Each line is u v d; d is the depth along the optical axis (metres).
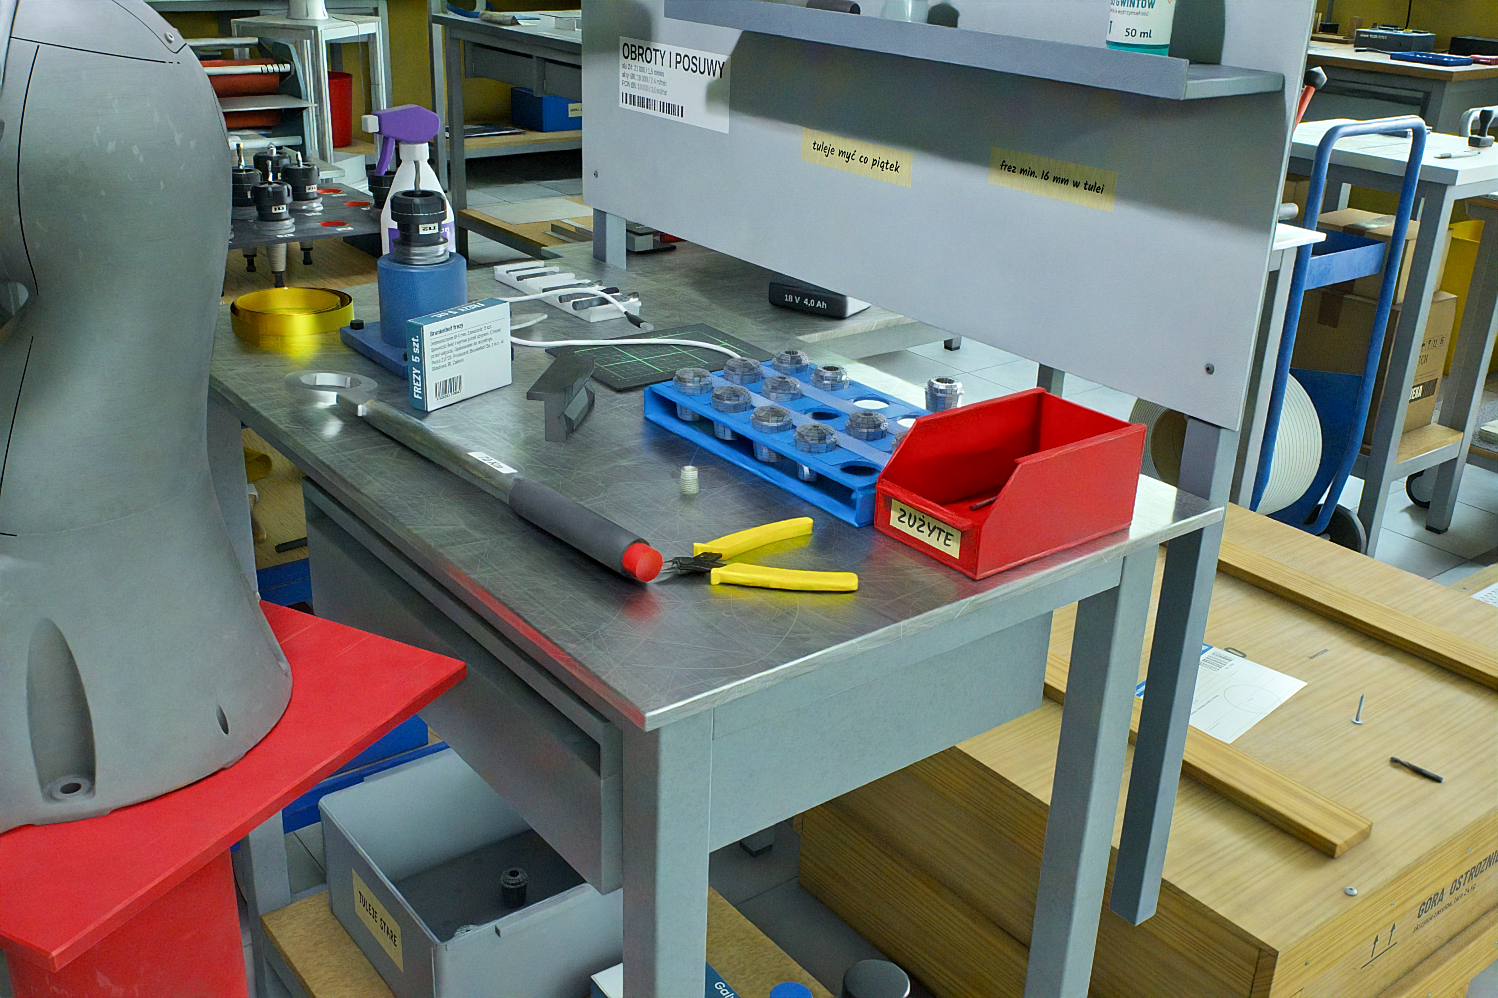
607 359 1.349
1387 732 1.774
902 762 1.093
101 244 0.740
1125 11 0.967
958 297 1.253
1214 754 1.678
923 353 4.457
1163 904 1.503
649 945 0.905
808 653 0.855
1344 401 2.948
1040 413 1.087
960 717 1.120
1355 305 3.067
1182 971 1.528
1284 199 4.937
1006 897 1.727
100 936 0.727
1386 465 3.031
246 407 1.219
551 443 1.154
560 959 1.526
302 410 1.204
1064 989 1.239
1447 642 1.954
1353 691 1.863
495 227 4.979
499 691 1.005
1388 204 5.168
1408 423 3.182
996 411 1.060
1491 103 4.601
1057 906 1.219
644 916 0.902
